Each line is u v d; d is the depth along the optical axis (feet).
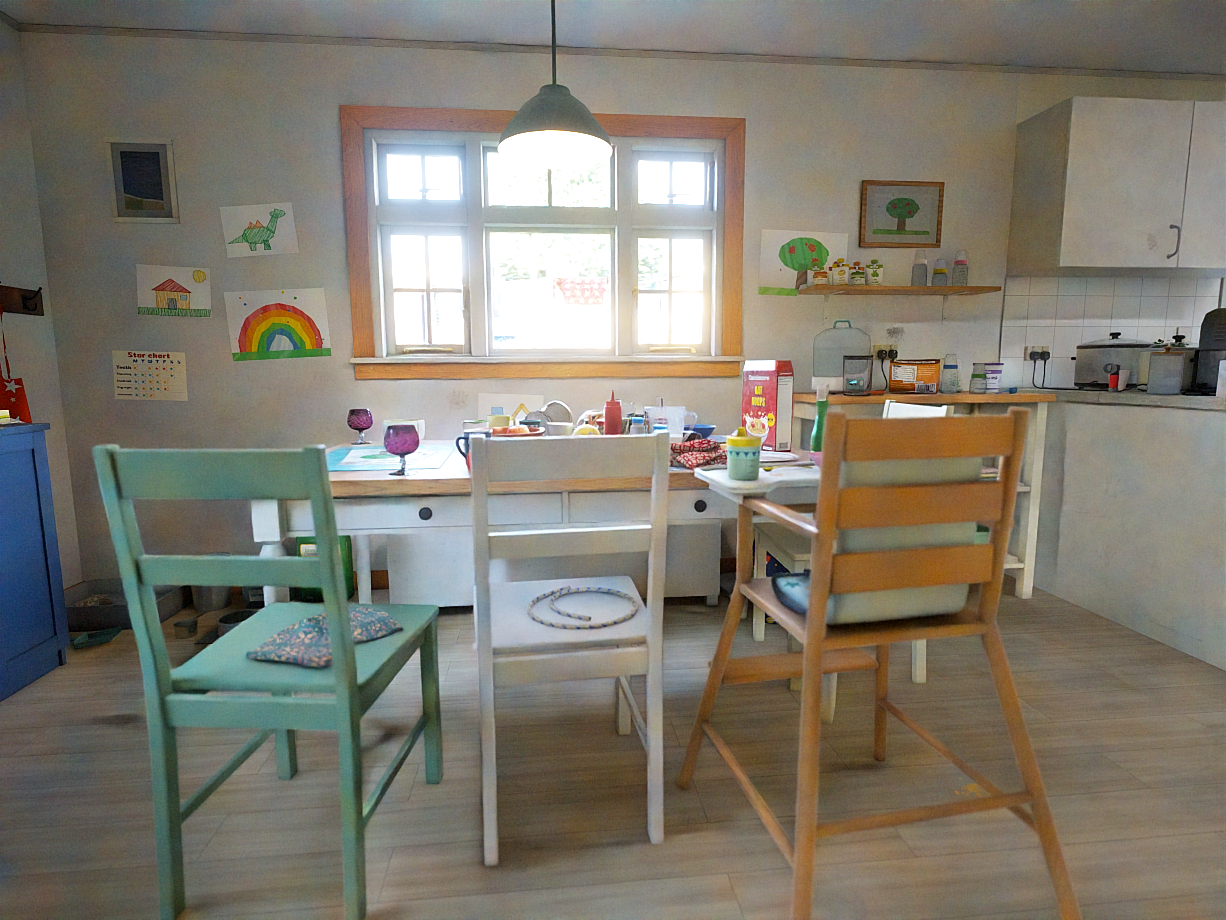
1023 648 7.775
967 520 3.672
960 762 4.420
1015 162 10.128
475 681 7.040
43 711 6.475
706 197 9.982
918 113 9.919
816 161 9.858
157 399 9.352
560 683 6.984
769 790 5.198
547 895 4.177
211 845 4.635
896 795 5.128
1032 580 9.390
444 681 7.045
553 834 4.723
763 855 4.507
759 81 9.622
